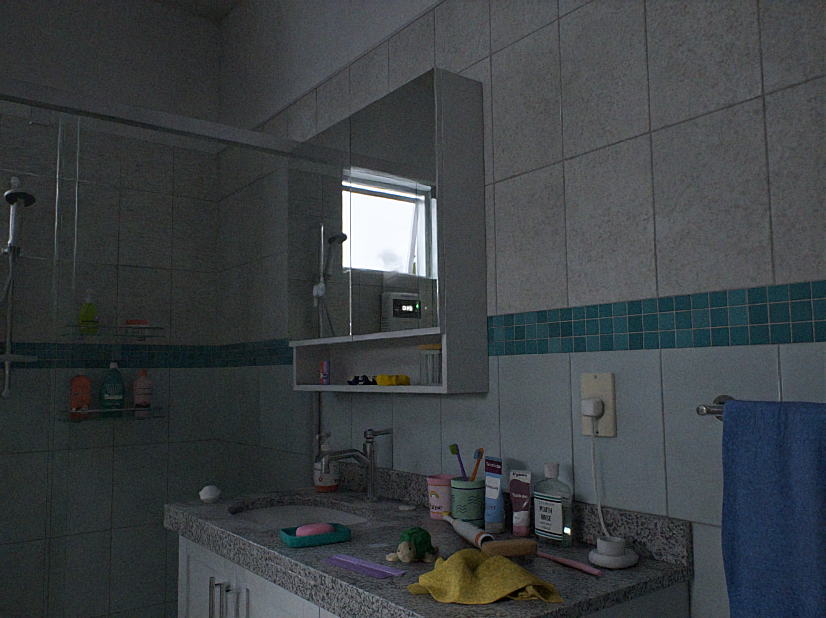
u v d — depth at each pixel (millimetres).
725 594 1103
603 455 1301
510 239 1521
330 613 1169
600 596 997
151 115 1901
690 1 1199
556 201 1421
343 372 2033
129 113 1865
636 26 1285
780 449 970
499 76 1572
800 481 944
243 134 2063
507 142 1542
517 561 1182
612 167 1313
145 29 2784
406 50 1866
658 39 1246
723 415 1034
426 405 1730
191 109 2874
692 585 1148
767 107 1085
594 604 988
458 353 1504
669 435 1194
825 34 1021
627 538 1226
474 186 1573
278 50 2519
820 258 1013
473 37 1649
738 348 1105
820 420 928
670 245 1209
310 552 1260
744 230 1105
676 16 1219
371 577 1099
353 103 2071
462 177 1553
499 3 1583
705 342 1149
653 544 1184
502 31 1570
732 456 1026
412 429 1771
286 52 2466
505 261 1531
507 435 1502
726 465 1029
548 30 1459
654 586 1077
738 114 1122
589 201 1353
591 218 1348
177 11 2871
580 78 1385
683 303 1184
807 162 1033
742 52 1121
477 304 1550
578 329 1361
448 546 1291
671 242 1207
